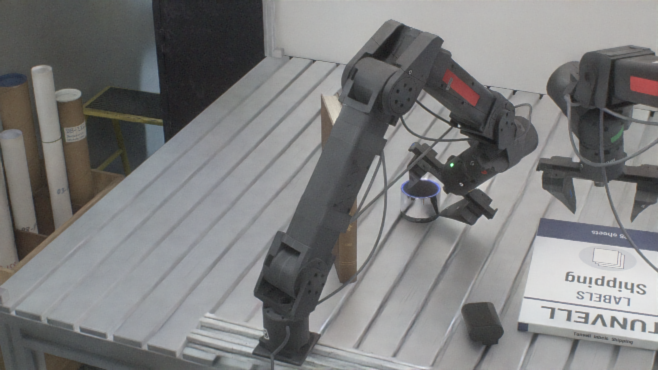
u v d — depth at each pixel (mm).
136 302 1597
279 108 2167
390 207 1827
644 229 1758
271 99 2209
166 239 1745
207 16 2645
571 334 1507
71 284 1636
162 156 1993
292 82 2296
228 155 1994
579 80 1348
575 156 1981
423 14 2235
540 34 2160
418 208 1767
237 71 2687
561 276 1615
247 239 1743
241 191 1879
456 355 1480
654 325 1507
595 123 1362
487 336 1492
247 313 1569
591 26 2113
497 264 1674
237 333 1511
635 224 1772
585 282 1600
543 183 1477
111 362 1572
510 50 2200
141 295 1610
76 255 1706
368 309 1575
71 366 2823
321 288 1414
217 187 1891
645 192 1432
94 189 2960
